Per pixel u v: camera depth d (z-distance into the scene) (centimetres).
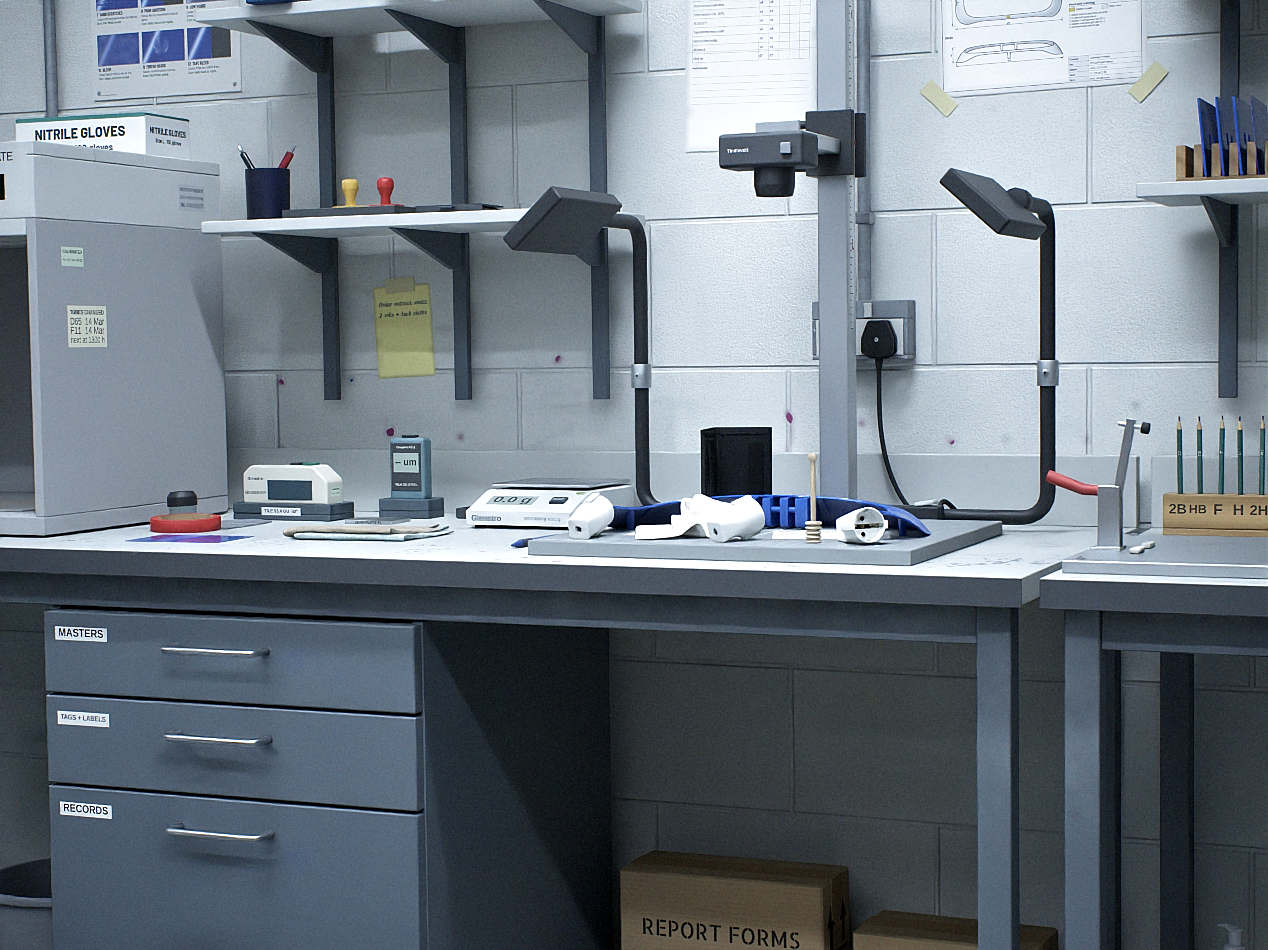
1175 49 304.2
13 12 382.1
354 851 283.4
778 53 327.0
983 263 316.8
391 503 340.4
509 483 325.4
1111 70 307.8
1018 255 314.7
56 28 378.7
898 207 321.3
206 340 348.0
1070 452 313.5
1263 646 237.7
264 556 283.4
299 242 347.8
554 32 341.4
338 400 361.1
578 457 339.4
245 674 288.3
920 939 304.2
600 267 337.1
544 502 317.9
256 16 331.3
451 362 352.3
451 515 344.9
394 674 279.4
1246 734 306.2
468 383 347.7
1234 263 299.6
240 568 284.9
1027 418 315.7
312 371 362.7
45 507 312.3
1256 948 307.6
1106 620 244.3
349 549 288.9
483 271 349.0
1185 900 302.1
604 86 335.8
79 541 306.7
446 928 286.6
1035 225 274.6
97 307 322.5
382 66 353.9
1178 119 304.6
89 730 298.9
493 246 348.0
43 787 390.1
